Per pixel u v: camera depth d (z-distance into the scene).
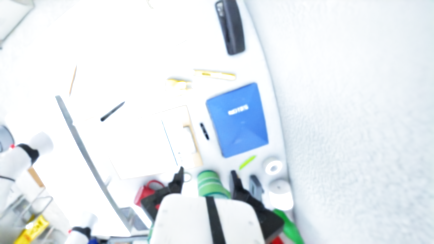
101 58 0.421
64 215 2.275
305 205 0.388
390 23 0.132
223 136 0.423
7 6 1.057
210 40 0.367
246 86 0.372
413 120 0.146
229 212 0.124
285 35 0.253
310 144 0.292
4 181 0.421
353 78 0.168
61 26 0.420
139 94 0.442
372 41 0.143
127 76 0.432
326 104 0.218
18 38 1.431
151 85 0.428
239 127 0.407
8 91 1.676
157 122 0.454
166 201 0.153
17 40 1.441
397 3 0.127
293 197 0.447
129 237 2.122
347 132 0.200
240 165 0.452
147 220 0.606
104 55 0.417
